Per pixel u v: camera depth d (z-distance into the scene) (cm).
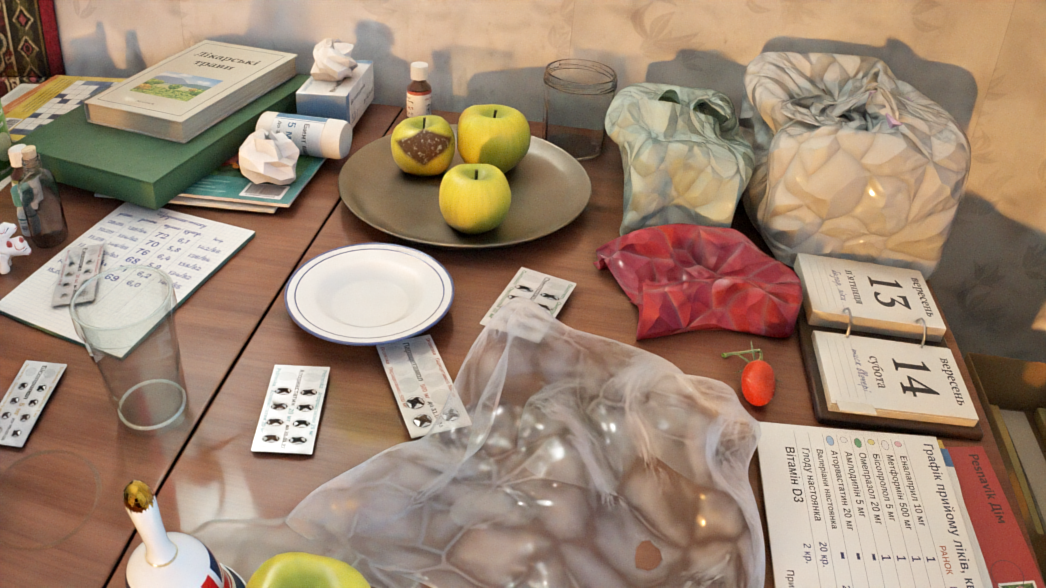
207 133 81.1
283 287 68.7
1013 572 47.8
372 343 60.0
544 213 80.4
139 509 35.1
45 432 52.1
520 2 93.3
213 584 39.5
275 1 96.8
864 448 56.2
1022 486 91.8
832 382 60.6
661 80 96.7
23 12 99.6
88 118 81.9
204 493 49.7
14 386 54.6
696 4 90.4
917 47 88.6
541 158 89.1
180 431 53.8
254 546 46.9
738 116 97.9
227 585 41.3
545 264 73.7
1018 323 109.1
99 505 47.7
